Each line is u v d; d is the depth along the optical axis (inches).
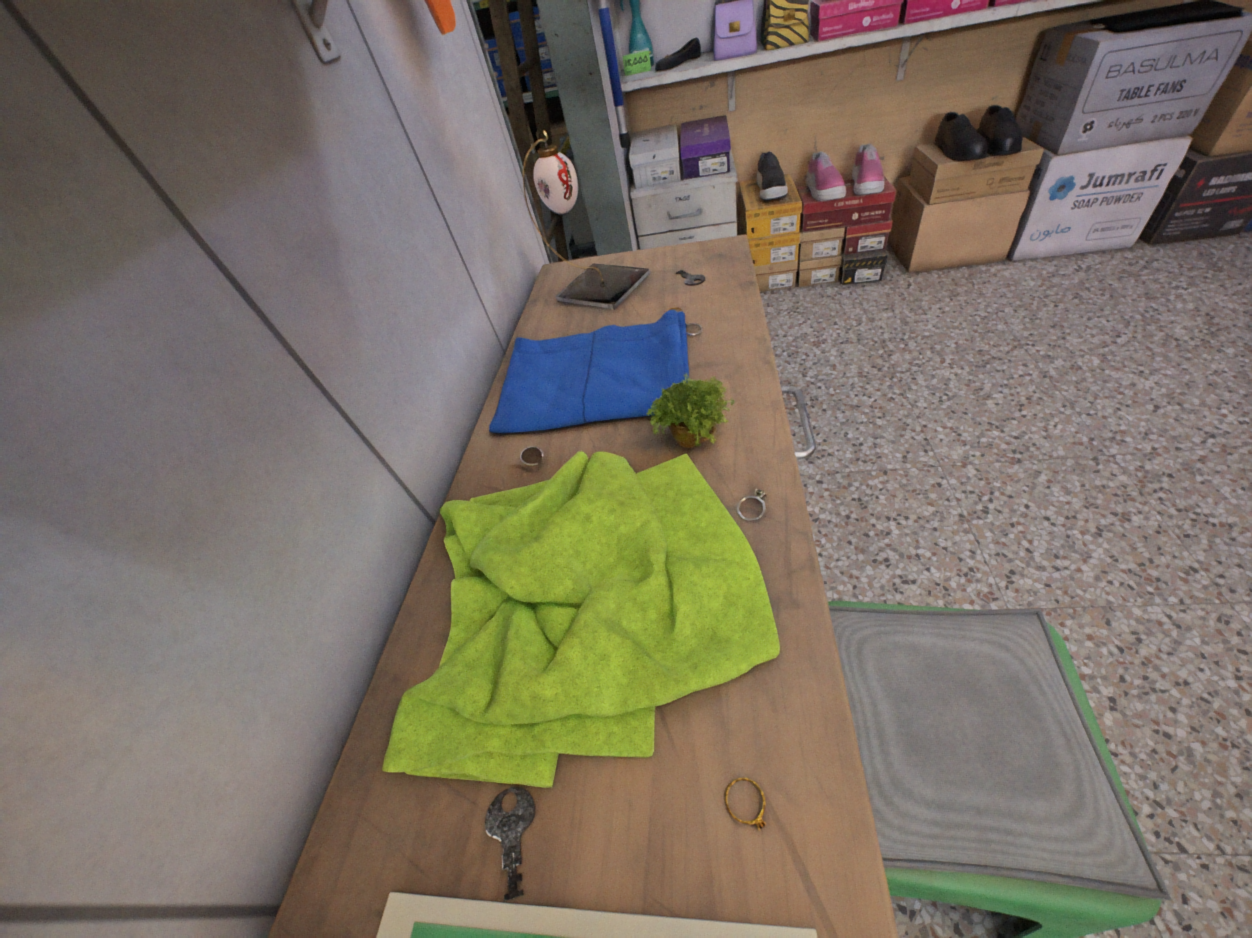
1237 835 27.95
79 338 7.36
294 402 11.17
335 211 12.83
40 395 6.87
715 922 8.05
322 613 11.52
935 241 70.44
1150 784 30.22
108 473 7.61
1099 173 62.27
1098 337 57.83
